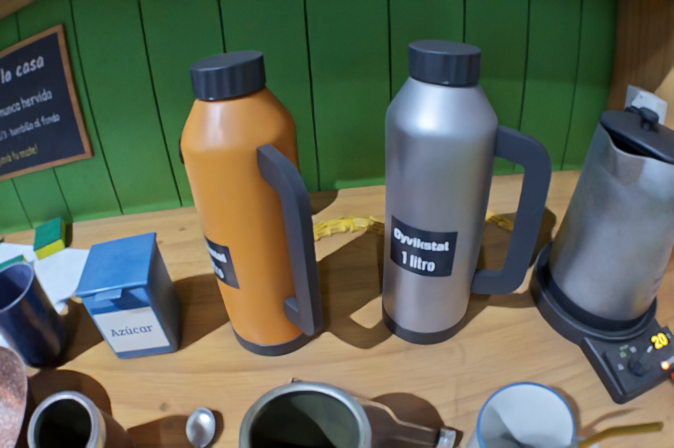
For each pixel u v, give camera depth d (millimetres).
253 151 261
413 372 352
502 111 572
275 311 343
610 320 322
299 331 372
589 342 328
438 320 357
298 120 555
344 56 508
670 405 255
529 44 509
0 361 284
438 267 319
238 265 311
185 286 465
